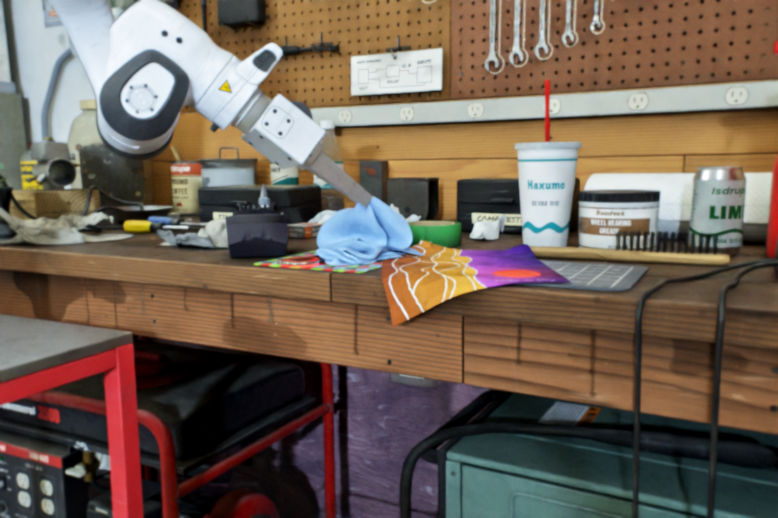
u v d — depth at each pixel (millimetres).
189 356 1623
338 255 953
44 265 1152
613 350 752
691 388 720
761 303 682
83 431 1392
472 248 1107
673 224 1140
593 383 767
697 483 902
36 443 1462
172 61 883
